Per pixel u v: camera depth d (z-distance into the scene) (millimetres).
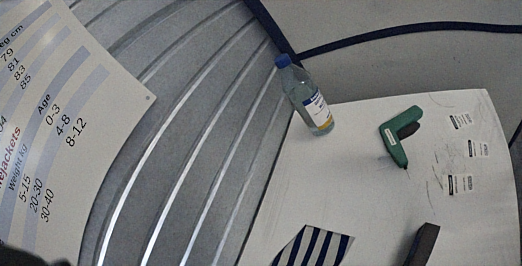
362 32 432
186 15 327
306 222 375
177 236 295
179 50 321
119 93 227
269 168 528
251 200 462
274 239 391
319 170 440
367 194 330
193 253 314
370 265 239
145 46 263
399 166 309
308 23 479
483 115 197
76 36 142
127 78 237
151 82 278
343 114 500
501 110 241
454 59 313
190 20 336
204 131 372
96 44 181
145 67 267
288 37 549
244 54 471
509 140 253
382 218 281
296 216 399
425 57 384
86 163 180
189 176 333
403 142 338
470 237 124
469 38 211
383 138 360
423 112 336
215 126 390
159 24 279
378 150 370
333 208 358
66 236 119
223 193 394
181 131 326
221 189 391
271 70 573
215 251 362
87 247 151
